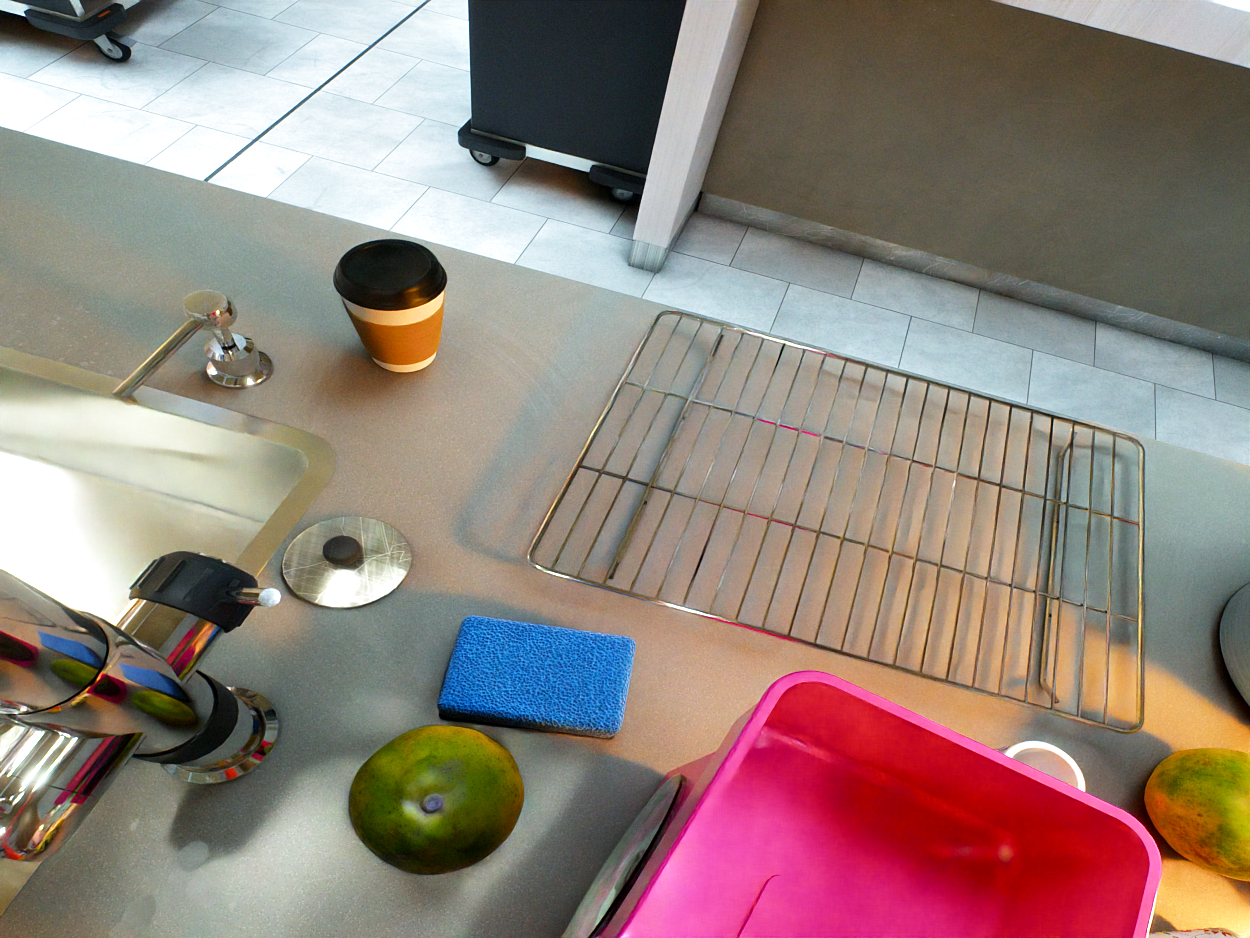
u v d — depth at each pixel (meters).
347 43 2.308
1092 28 1.432
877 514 0.571
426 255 0.507
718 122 1.747
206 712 0.345
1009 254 1.923
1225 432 1.904
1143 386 1.954
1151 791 0.460
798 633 0.511
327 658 0.461
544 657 0.444
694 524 0.545
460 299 0.631
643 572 0.520
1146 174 1.652
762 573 0.531
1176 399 1.945
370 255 0.506
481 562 0.508
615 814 0.435
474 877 0.409
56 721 0.257
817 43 1.585
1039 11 1.199
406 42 2.352
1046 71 1.519
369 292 0.487
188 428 0.552
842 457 0.595
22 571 0.653
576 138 1.862
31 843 0.272
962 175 1.765
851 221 1.958
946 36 1.509
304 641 0.464
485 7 1.624
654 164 1.641
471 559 0.508
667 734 0.463
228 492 0.658
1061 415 0.651
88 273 0.595
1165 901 0.449
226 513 0.705
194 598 0.320
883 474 0.566
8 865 0.383
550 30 1.633
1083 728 0.501
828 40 1.574
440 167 2.051
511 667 0.438
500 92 1.800
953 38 1.509
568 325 0.632
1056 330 2.025
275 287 0.612
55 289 0.582
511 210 1.994
